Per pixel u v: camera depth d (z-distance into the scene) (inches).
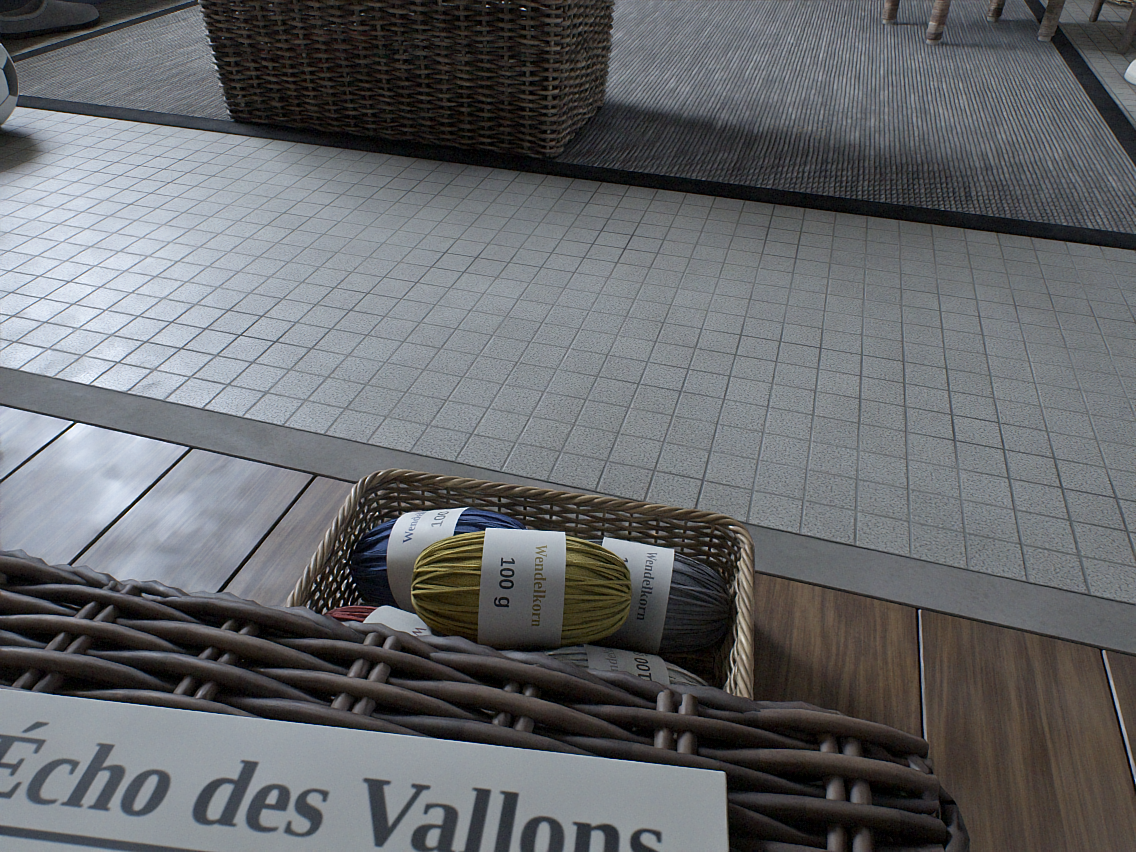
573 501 28.37
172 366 40.09
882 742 11.86
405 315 44.32
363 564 27.11
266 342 41.95
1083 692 26.55
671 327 43.87
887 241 52.73
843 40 93.54
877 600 29.39
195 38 88.62
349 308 44.78
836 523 32.43
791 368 41.01
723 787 10.89
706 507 33.00
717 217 55.14
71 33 90.15
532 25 56.95
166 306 44.57
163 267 48.07
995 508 33.29
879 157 64.08
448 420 37.15
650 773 11.03
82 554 30.54
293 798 10.66
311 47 67.12
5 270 47.41
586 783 10.90
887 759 11.79
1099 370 41.41
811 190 58.57
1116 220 55.48
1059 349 42.90
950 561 30.95
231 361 40.53
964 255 51.36
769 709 12.28
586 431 36.71
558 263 49.44
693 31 95.54
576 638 23.18
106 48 84.74
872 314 45.37
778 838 10.86
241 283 46.74
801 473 34.75
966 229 54.41
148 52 83.85
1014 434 37.15
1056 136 68.82
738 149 64.88
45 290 45.68
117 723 11.45
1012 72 84.26
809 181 59.90
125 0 103.59
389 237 51.78
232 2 61.97
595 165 61.58
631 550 26.11
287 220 53.46
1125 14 108.64
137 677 12.53
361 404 37.96
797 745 11.93
